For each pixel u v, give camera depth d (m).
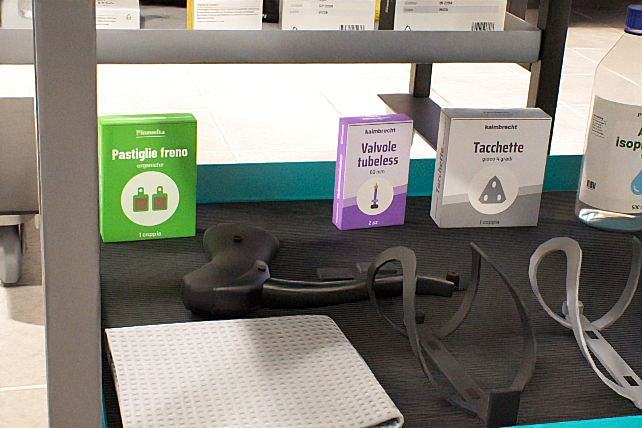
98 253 0.506
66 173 0.487
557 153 1.676
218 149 1.601
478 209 0.962
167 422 0.629
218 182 0.985
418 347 0.674
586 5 2.859
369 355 0.741
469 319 0.800
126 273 0.839
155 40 1.038
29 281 1.160
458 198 0.954
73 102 0.476
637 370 0.744
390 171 0.940
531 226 0.977
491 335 0.778
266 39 1.063
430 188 1.039
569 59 2.271
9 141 1.256
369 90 1.954
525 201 0.968
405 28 1.144
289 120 1.756
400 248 0.729
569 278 0.730
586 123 1.838
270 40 1.064
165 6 1.285
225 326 0.739
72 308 0.511
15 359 1.008
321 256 0.890
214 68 2.035
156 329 0.729
